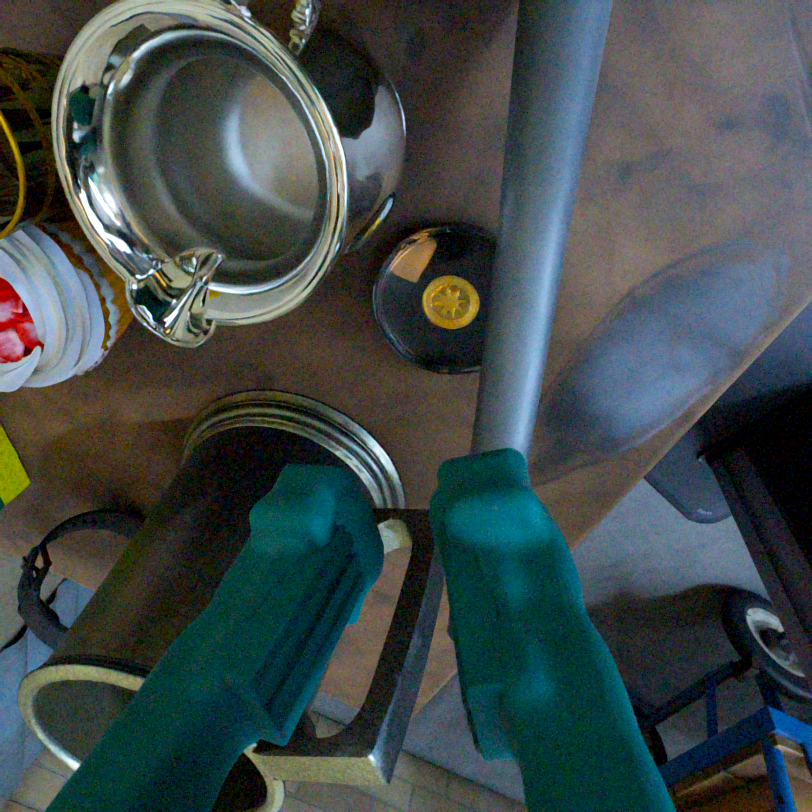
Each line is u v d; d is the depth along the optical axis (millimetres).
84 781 67
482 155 169
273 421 225
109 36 95
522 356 106
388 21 156
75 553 326
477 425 111
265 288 117
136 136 116
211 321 123
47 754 1540
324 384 226
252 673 74
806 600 562
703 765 978
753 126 151
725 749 951
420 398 220
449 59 158
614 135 159
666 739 1579
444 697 1697
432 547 190
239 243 161
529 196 106
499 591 76
